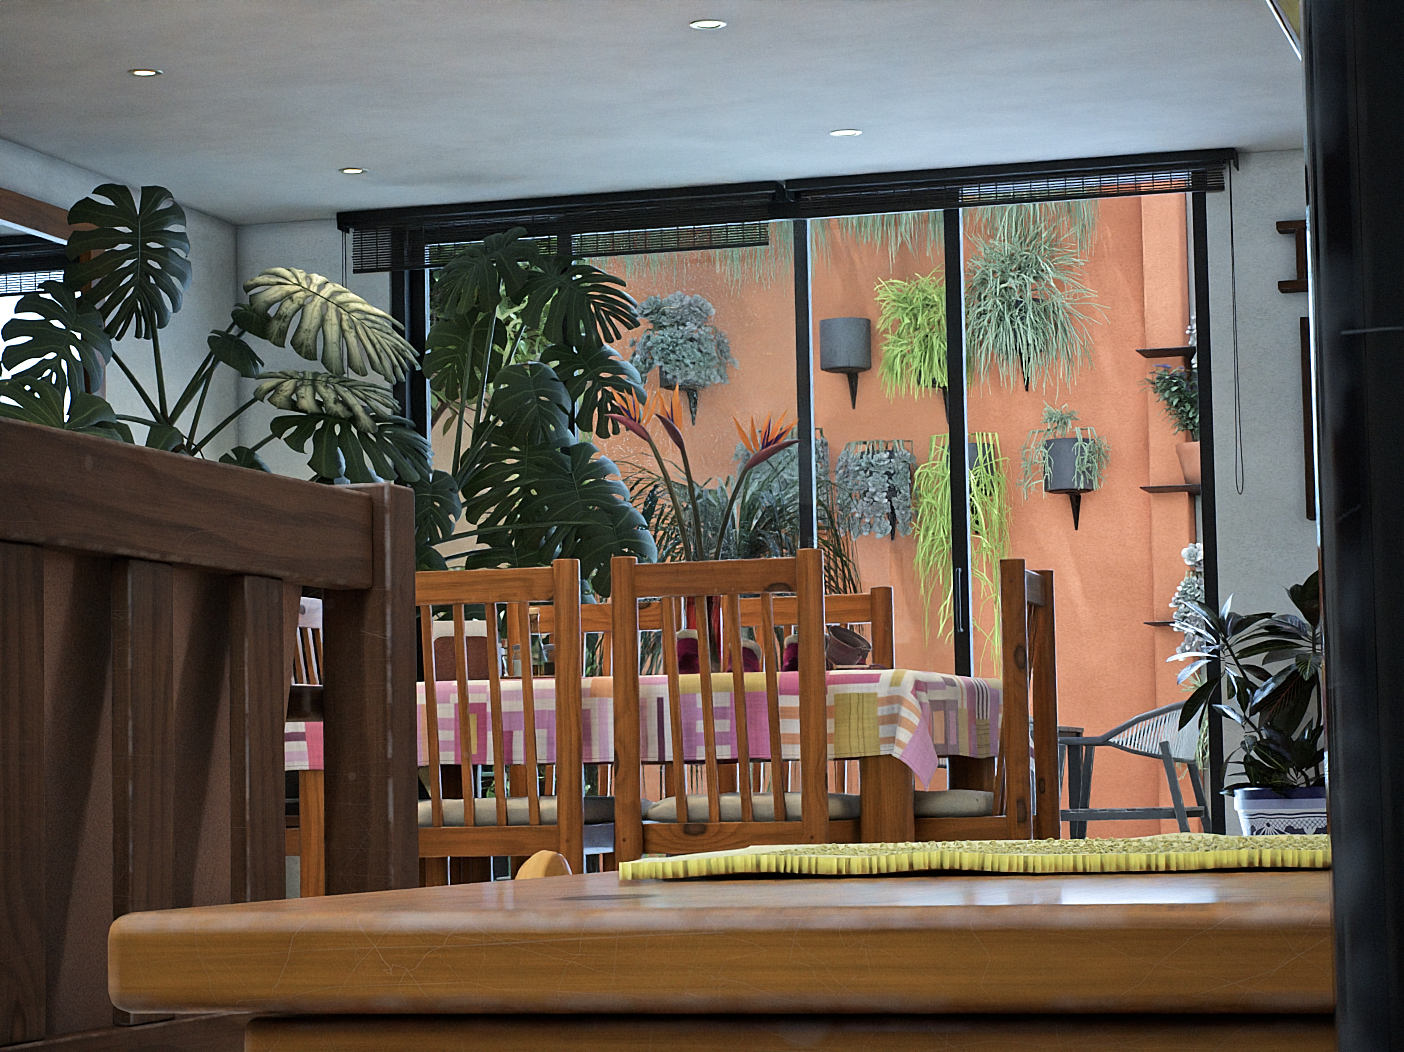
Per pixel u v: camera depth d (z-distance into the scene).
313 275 9.770
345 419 9.563
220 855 3.000
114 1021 2.661
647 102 9.016
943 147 9.724
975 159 9.918
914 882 0.828
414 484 9.919
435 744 7.551
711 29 8.171
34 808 2.516
